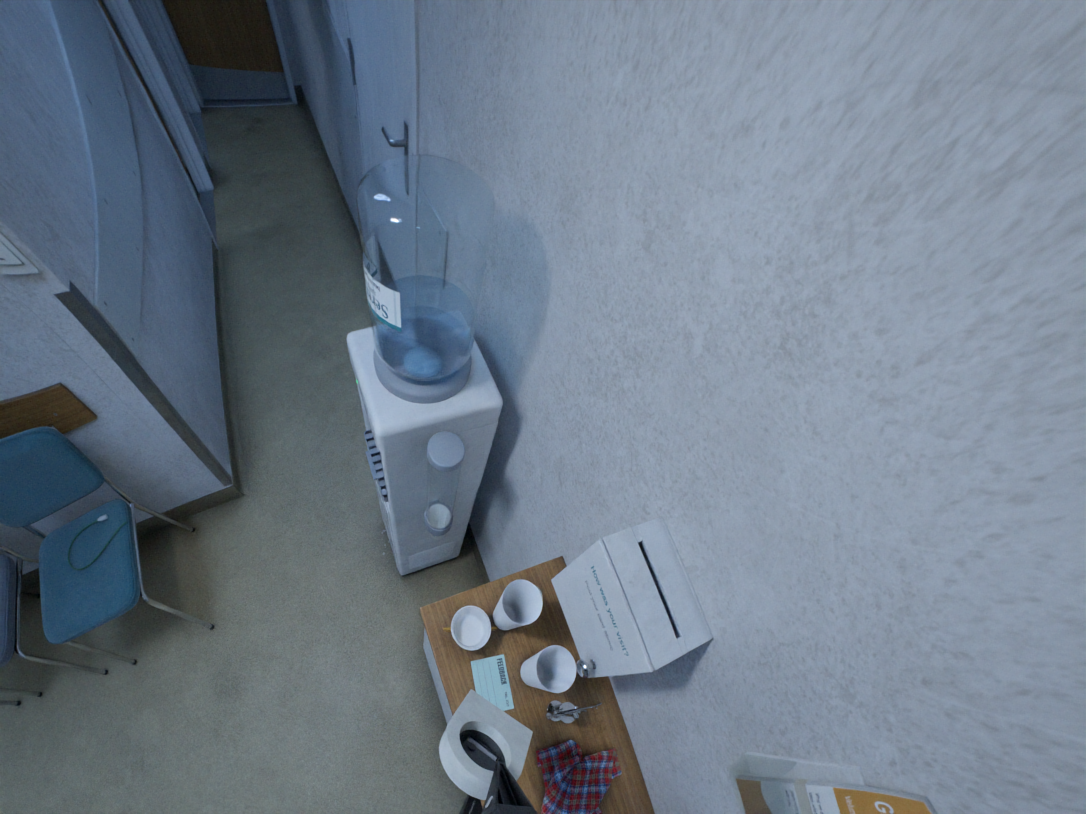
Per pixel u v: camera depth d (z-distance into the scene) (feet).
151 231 3.588
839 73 0.669
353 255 6.942
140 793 4.253
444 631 2.606
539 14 1.244
